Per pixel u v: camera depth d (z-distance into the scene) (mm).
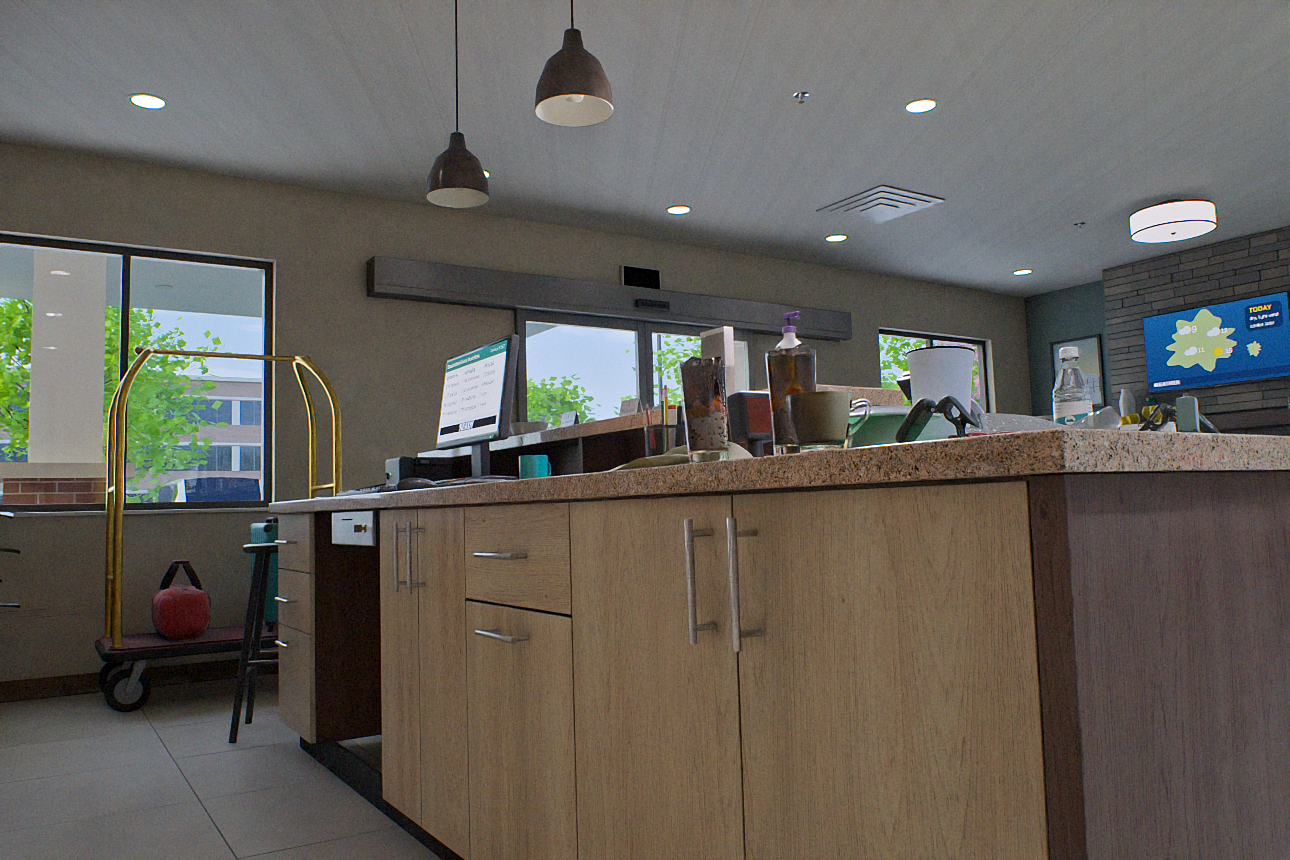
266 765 3237
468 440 2907
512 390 2755
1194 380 7341
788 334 2283
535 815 1746
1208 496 1015
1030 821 895
